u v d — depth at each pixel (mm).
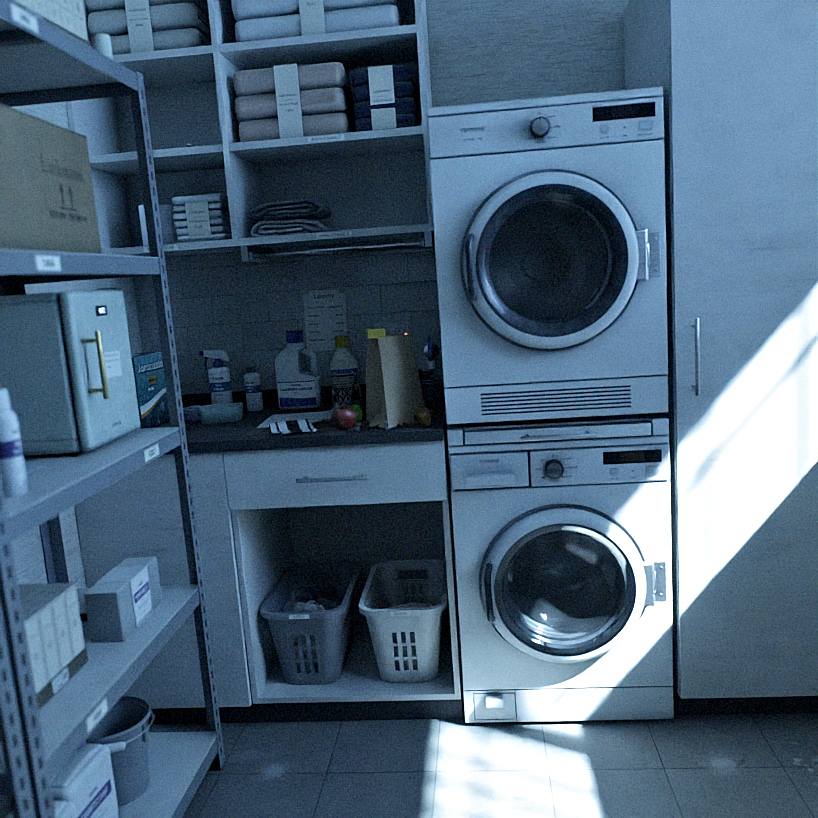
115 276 2027
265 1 2320
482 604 2261
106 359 1844
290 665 2431
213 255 2760
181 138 2691
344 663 2544
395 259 2709
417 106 2508
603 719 2291
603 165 2029
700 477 2140
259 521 2511
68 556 2270
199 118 2675
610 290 2045
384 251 2708
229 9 2465
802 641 2194
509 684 2295
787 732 2195
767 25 1937
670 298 2106
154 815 1882
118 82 1943
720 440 2119
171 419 2082
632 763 2108
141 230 2515
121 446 1856
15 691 1308
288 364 2671
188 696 2389
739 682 2230
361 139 2346
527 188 2010
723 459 2127
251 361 2813
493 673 2293
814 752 2100
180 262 2774
